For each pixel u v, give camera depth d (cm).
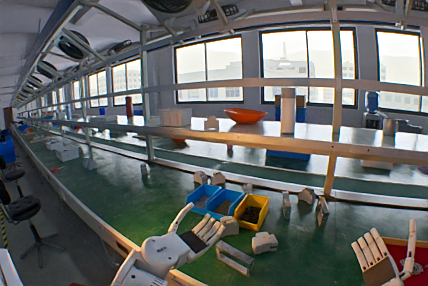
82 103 212.8
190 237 50.0
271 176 120.3
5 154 230.9
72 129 364.3
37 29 264.3
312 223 70.6
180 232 71.9
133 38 487.5
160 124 126.5
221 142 116.7
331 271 45.1
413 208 61.0
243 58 431.6
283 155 153.6
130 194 102.2
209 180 119.5
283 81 88.9
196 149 187.6
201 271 52.4
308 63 365.1
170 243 39.5
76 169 137.7
